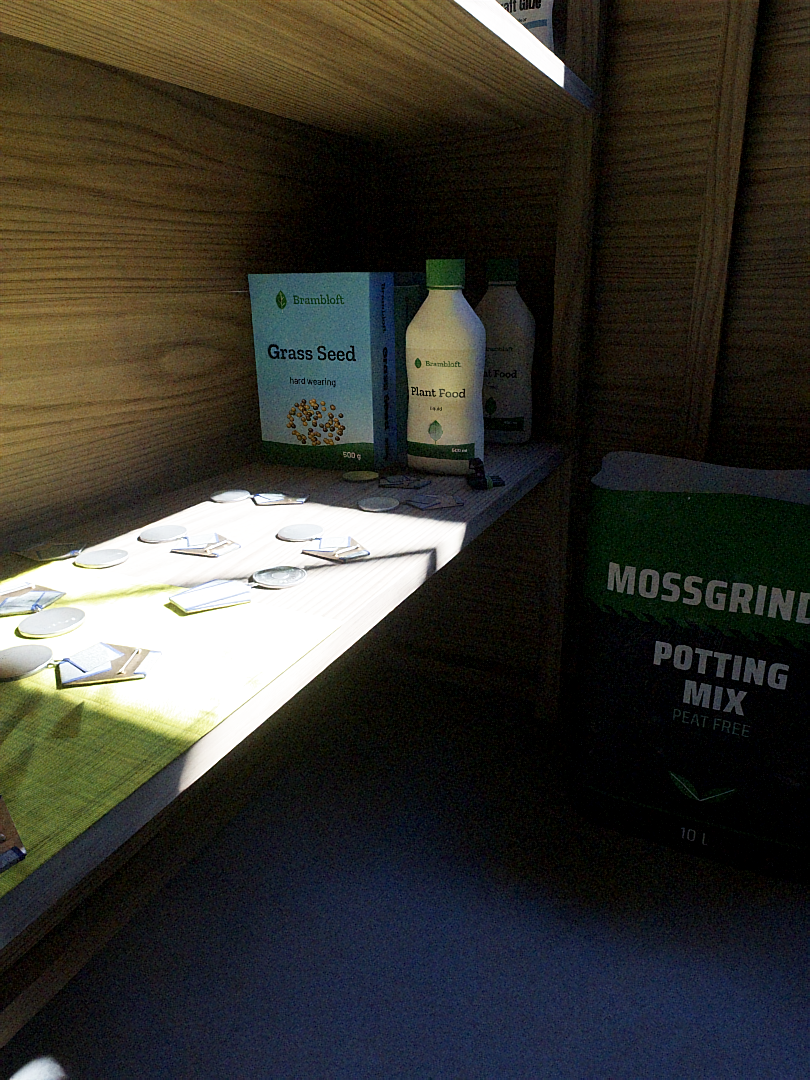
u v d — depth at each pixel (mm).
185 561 540
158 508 666
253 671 385
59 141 597
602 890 775
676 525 711
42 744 327
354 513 642
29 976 649
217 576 512
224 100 759
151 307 707
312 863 817
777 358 860
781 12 762
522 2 747
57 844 269
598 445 983
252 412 867
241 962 701
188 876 803
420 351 728
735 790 765
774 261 832
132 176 667
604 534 755
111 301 664
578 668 829
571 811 889
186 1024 643
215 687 370
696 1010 647
